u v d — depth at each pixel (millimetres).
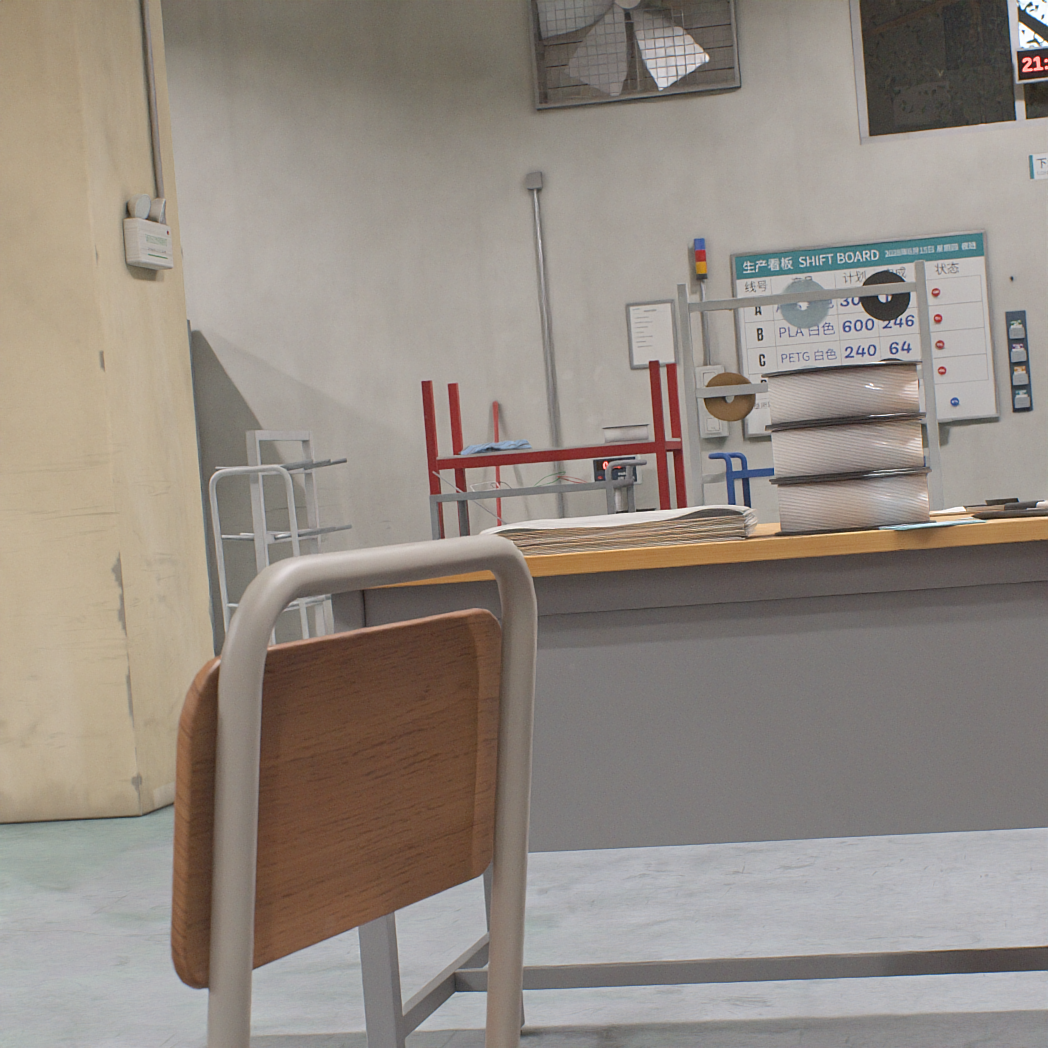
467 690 1539
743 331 12788
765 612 3074
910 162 12607
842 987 4015
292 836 1348
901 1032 3670
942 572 3020
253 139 13312
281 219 13295
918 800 3043
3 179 7040
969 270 12545
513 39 13005
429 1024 3986
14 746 7089
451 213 13103
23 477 7057
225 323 13378
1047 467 12516
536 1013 4004
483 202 13066
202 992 4400
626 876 5301
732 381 10260
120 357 7119
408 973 4423
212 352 13398
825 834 3067
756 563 3066
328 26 13207
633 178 12899
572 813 3132
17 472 7060
